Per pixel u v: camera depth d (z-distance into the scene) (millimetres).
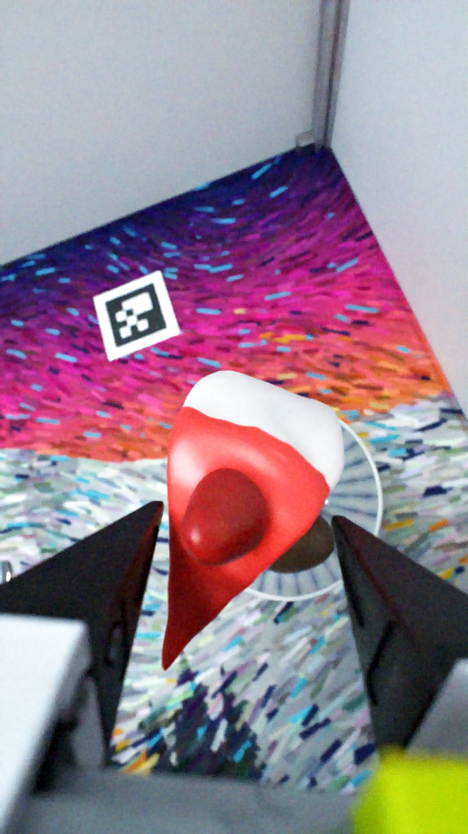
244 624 320
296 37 327
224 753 300
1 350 441
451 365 323
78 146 362
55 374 419
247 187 432
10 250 456
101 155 377
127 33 292
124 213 451
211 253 419
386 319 362
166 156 397
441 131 244
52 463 392
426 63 238
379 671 78
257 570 110
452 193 253
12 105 316
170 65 320
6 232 430
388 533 317
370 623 82
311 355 368
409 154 286
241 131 395
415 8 233
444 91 231
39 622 53
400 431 335
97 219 448
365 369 354
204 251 421
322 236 398
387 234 359
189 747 306
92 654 59
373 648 80
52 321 438
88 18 278
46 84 308
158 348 402
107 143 367
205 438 117
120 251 444
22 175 374
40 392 417
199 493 92
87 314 431
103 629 63
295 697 300
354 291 376
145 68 317
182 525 83
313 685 300
